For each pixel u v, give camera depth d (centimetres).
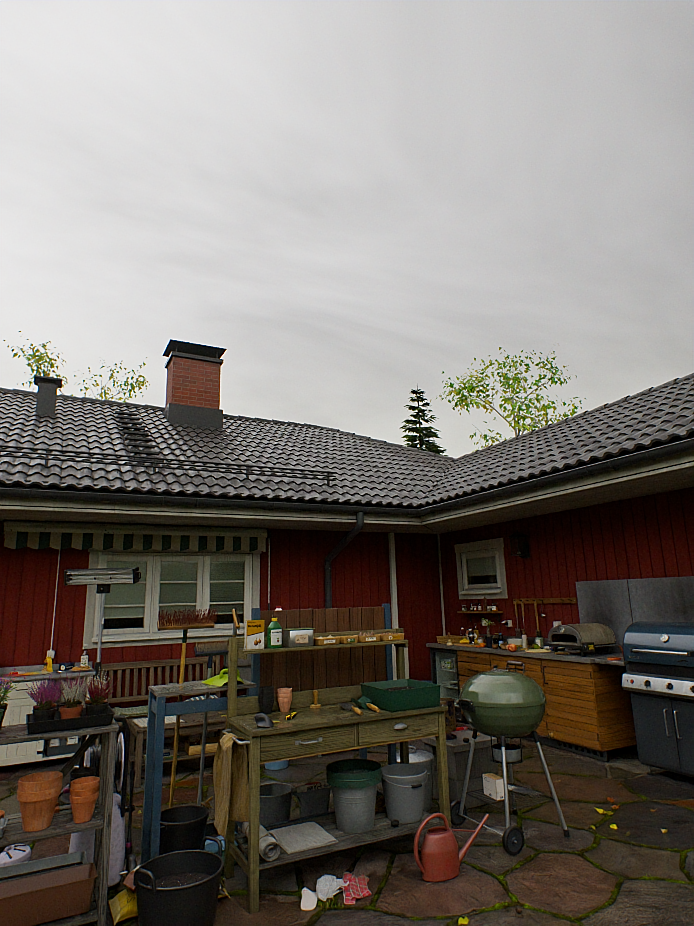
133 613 669.5
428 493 817.7
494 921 278.7
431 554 868.9
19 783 274.3
